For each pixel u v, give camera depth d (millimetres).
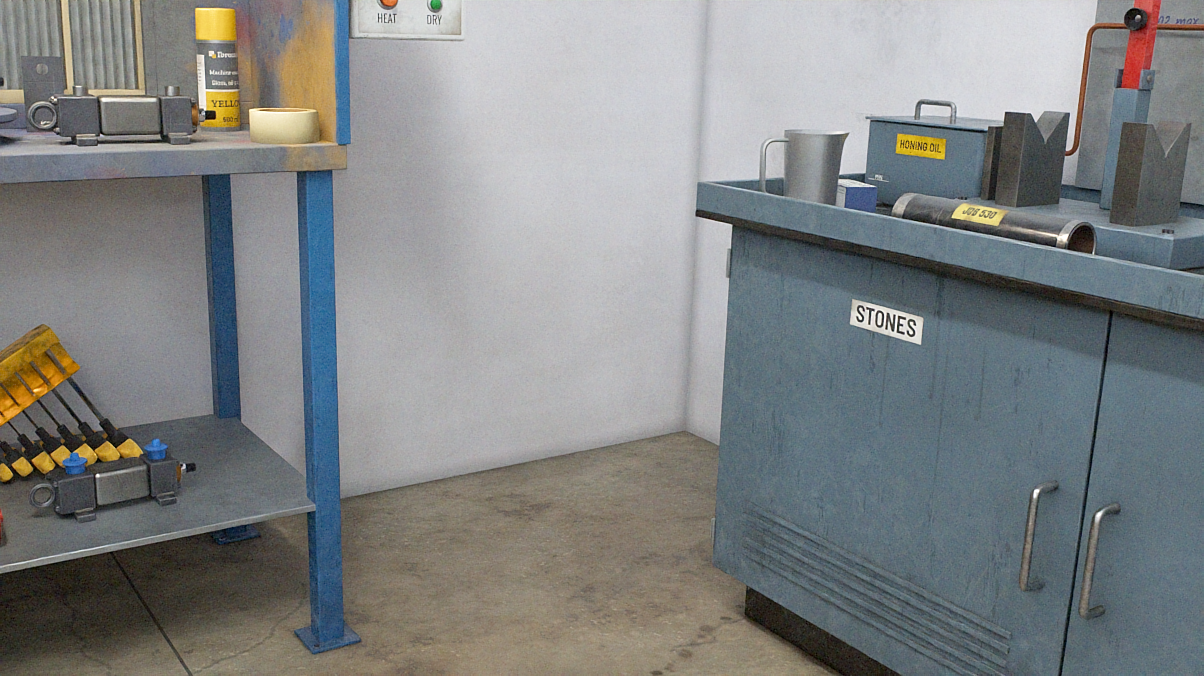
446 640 2108
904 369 1760
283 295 2540
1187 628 1434
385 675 1988
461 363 2823
